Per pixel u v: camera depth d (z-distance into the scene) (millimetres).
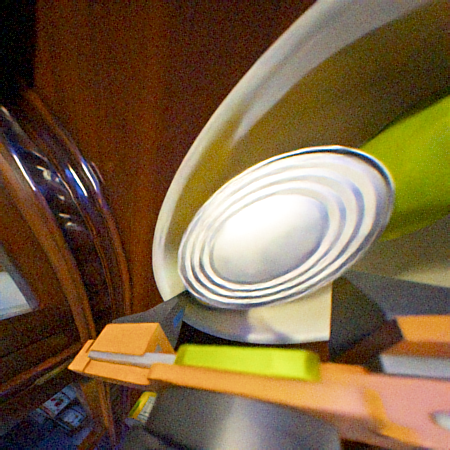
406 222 80
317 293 152
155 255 127
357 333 61
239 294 88
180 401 52
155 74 116
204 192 120
